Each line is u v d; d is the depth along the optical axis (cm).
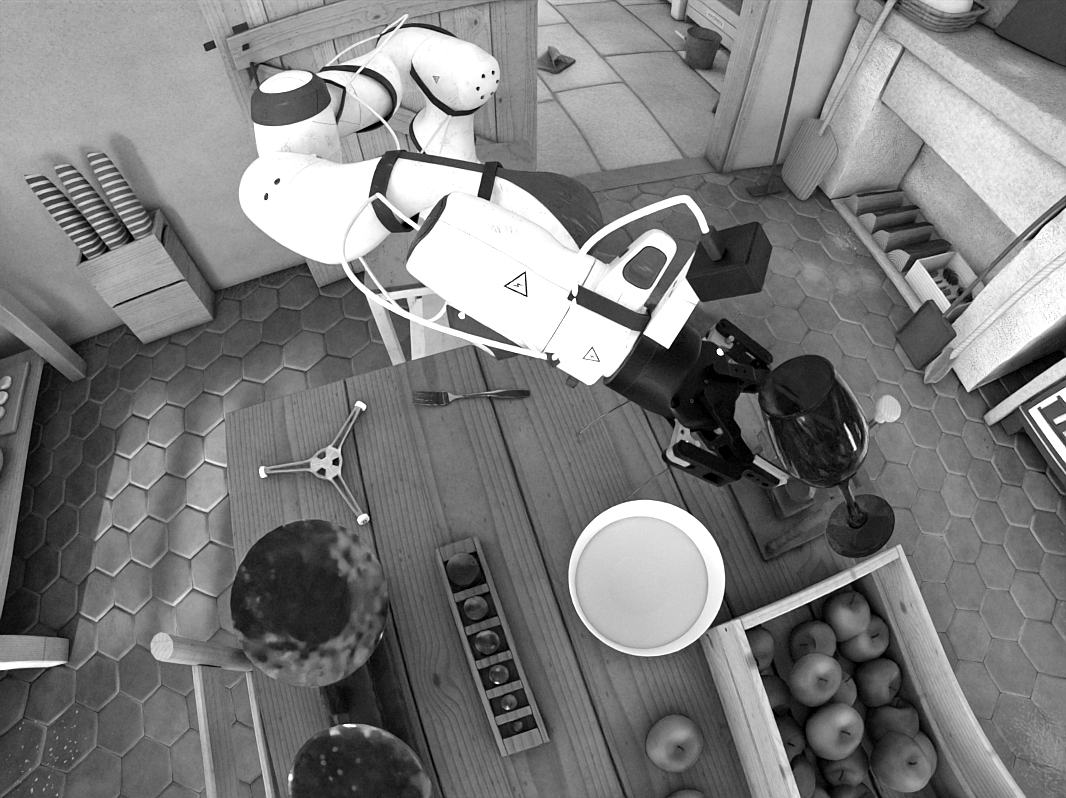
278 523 77.8
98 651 131.7
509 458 83.2
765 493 78.3
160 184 150.8
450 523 78.1
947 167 196.8
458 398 87.5
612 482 81.0
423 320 39.1
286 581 61.9
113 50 111.2
